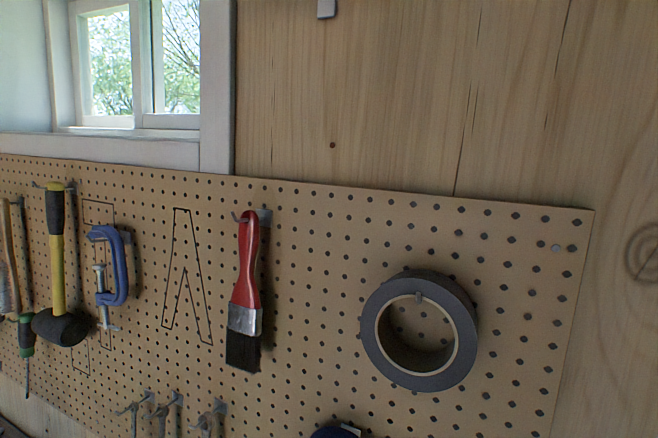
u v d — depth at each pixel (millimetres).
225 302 507
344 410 440
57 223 610
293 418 480
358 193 391
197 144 507
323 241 420
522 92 333
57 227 612
